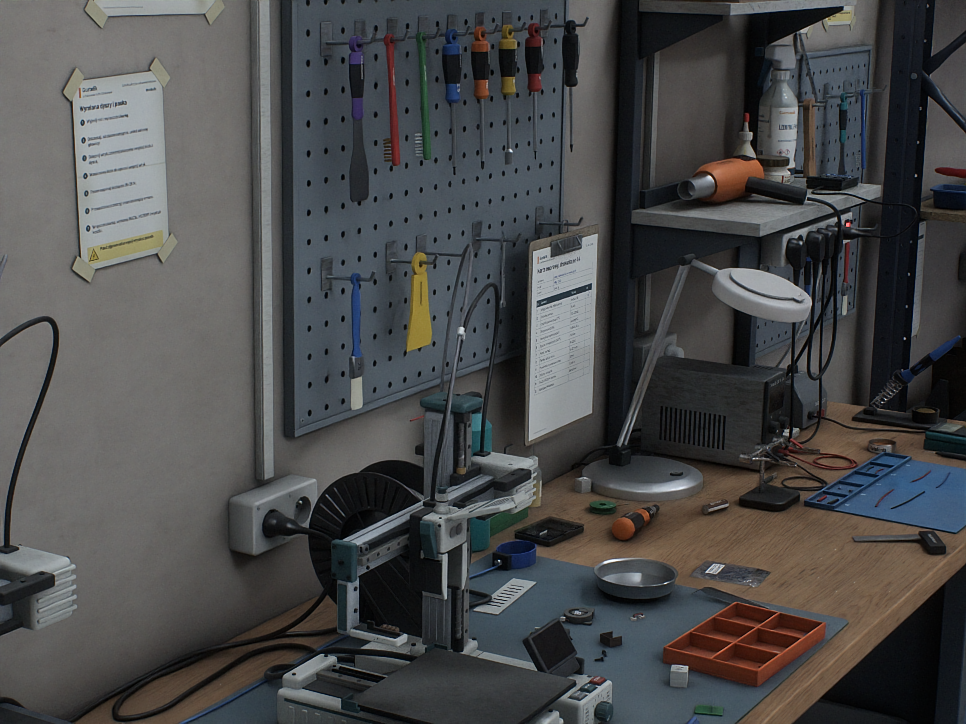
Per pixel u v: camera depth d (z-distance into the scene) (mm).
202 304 2277
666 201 3253
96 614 2185
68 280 2071
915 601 2646
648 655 2369
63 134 2034
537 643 2119
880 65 4250
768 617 2475
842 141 3932
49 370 1710
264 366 2378
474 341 2820
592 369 3061
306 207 2408
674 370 3220
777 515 2949
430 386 2723
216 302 2300
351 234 2504
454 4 2648
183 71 2190
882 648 3143
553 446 3119
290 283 2405
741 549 2785
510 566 2672
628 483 3027
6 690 2072
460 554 2022
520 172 2872
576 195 3071
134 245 2153
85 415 2123
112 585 2202
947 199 4291
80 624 2163
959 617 3016
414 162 2613
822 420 3523
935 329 4880
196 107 2219
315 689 2097
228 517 2378
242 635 2417
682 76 3359
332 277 2459
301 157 2385
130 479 2205
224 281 2308
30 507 2066
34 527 2076
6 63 1948
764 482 3103
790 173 3466
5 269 1986
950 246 4897
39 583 1633
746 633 2388
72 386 2099
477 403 2146
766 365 3893
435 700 2008
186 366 2266
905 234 4226
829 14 3504
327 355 2493
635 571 2633
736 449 3190
